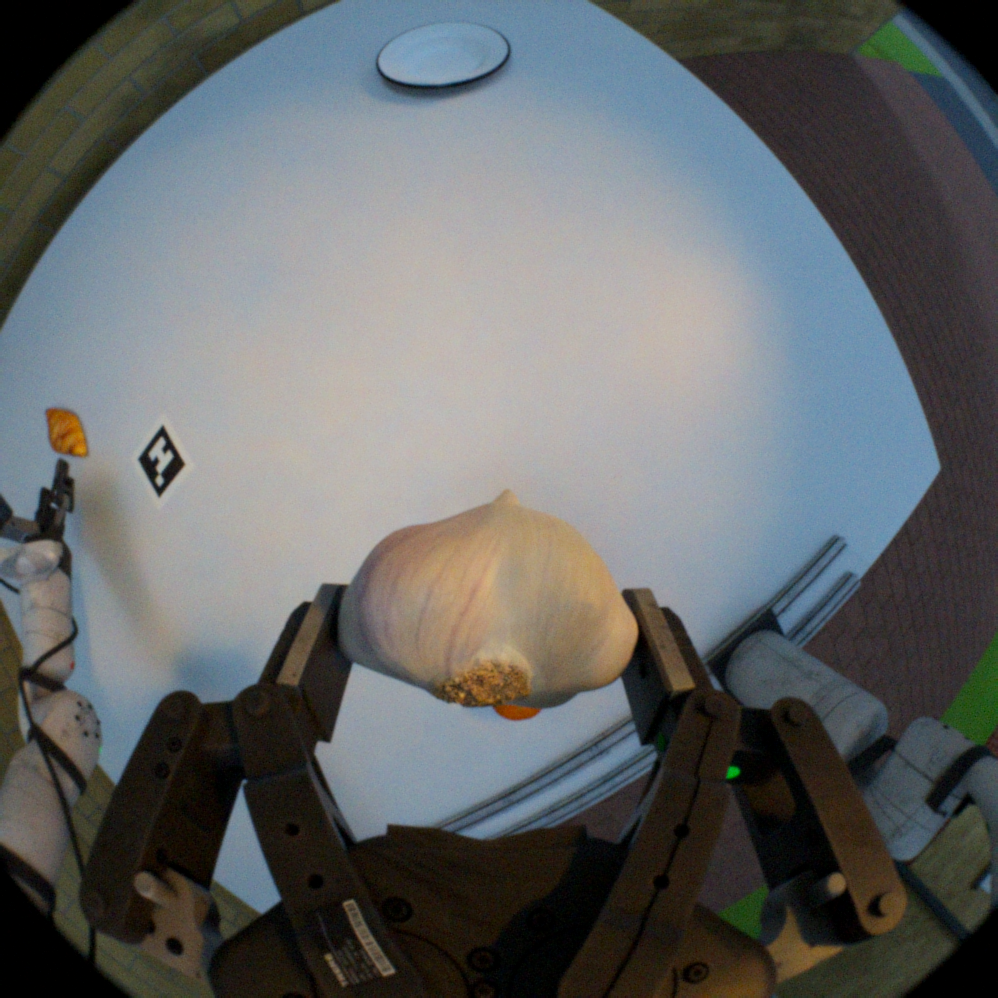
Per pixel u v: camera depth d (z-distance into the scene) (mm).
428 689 88
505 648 86
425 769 473
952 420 1356
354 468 429
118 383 391
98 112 233
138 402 398
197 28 232
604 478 447
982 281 1302
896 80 1092
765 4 653
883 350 456
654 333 434
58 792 126
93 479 401
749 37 941
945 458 1371
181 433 408
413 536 91
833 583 485
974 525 1440
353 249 402
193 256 383
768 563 473
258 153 371
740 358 443
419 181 397
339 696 95
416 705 461
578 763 463
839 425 461
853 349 452
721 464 455
